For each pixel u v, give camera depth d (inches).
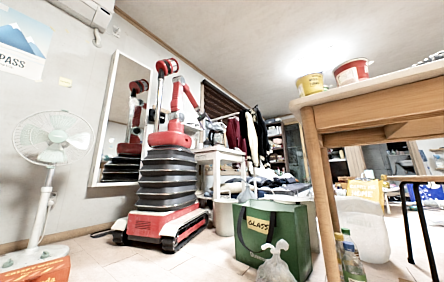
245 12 71.20
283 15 72.69
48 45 50.00
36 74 46.90
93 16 58.23
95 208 53.07
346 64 20.42
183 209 48.59
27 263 31.02
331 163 168.86
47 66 49.10
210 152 63.47
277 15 72.66
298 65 101.88
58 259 28.68
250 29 79.51
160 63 61.92
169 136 50.66
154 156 47.00
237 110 142.58
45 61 48.92
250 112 83.82
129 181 58.44
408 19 75.09
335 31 81.04
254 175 80.36
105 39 64.00
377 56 98.47
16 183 40.99
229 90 136.20
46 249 36.17
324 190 19.08
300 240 28.45
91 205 52.36
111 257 35.86
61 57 52.12
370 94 18.27
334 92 18.96
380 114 17.43
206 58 98.86
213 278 28.20
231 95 141.82
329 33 82.15
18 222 40.30
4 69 42.29
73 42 55.35
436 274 25.27
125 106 61.51
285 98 151.28
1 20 43.16
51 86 49.12
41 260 32.21
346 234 28.24
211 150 63.33
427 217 66.51
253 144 75.11
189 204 51.37
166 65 62.32
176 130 55.81
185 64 100.04
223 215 48.35
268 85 129.16
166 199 43.05
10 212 39.57
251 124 78.47
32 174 43.35
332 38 85.18
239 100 153.20
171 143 50.65
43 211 36.27
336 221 32.80
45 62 48.88
